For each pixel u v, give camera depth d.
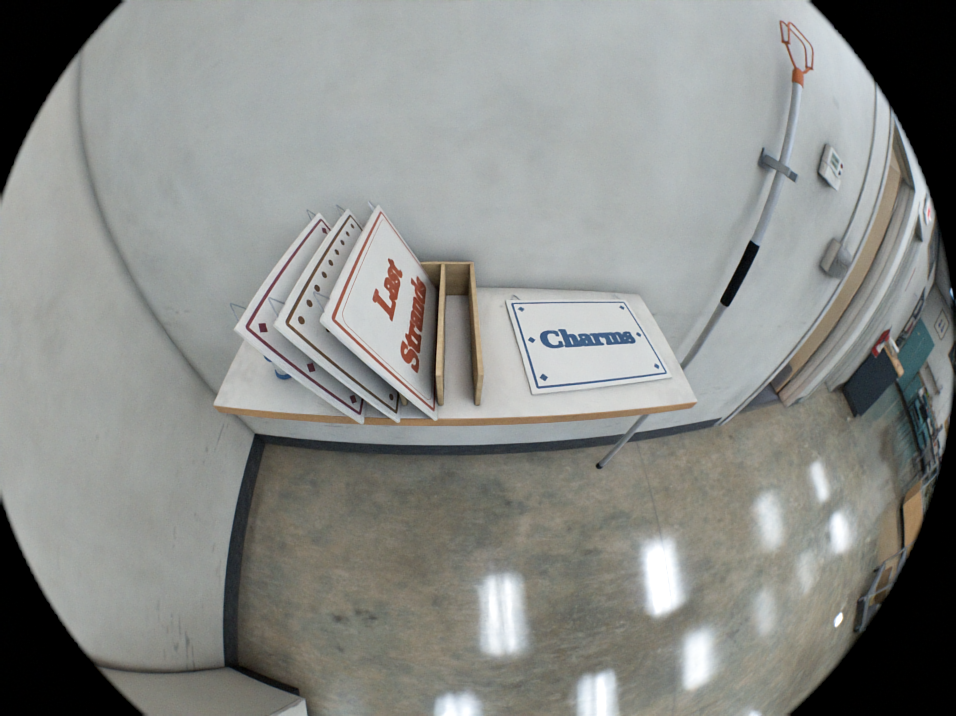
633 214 0.481
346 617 0.771
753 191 0.391
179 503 0.604
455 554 0.991
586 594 0.858
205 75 0.212
